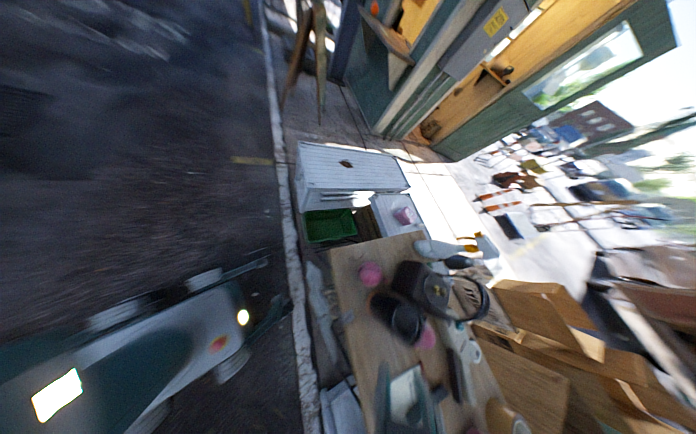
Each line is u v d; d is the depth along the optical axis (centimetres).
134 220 76.0
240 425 60.9
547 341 100.7
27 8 102.7
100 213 72.3
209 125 117.8
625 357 80.0
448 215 199.7
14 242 59.3
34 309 54.7
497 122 216.6
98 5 127.5
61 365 16.2
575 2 150.0
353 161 91.4
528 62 180.9
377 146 207.8
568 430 49.5
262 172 117.6
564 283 248.4
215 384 63.1
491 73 197.1
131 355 27.9
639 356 81.7
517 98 184.3
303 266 98.7
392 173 102.8
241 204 100.3
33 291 56.2
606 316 255.6
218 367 42.5
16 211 62.9
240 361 44.9
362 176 88.3
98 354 33.2
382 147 212.1
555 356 90.4
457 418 33.1
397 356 34.0
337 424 66.5
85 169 77.3
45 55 94.0
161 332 35.5
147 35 134.0
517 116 205.3
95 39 112.4
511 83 177.5
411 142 259.9
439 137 262.3
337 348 85.5
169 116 108.1
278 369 72.4
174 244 77.9
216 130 118.2
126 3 141.5
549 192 538.9
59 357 16.5
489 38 114.7
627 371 74.1
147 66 119.6
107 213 73.3
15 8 99.6
